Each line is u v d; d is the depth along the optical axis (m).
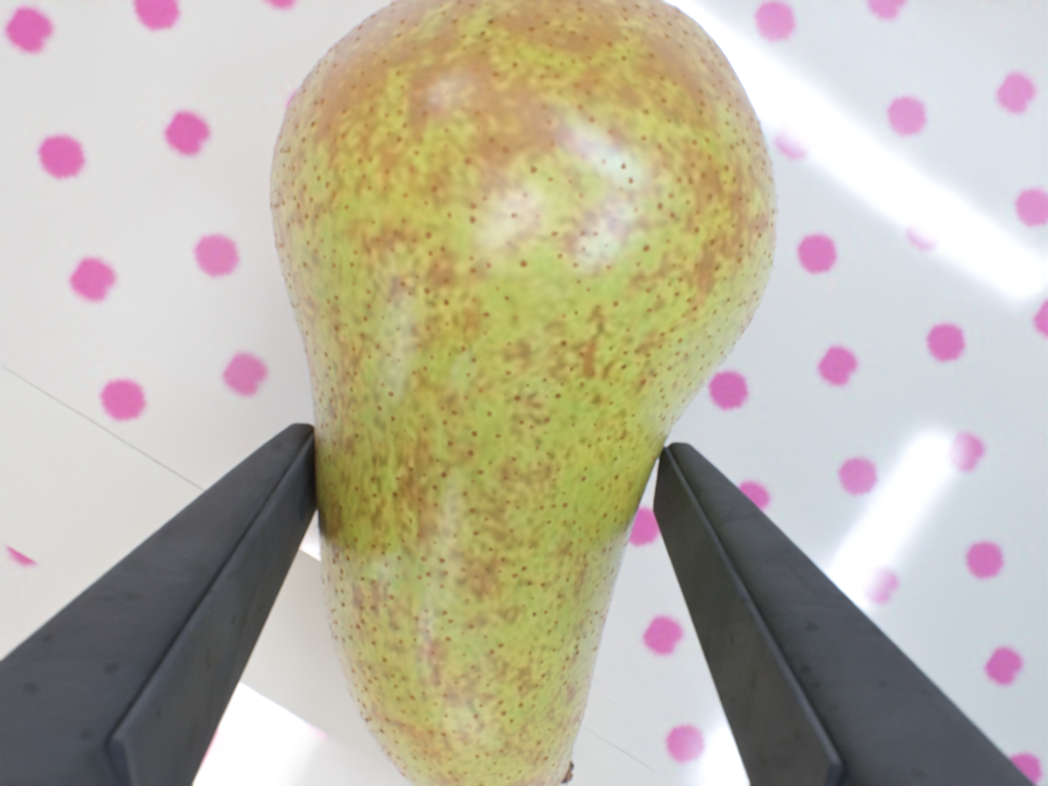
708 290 0.091
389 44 0.087
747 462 0.158
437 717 0.105
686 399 0.105
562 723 0.114
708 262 0.089
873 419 0.160
